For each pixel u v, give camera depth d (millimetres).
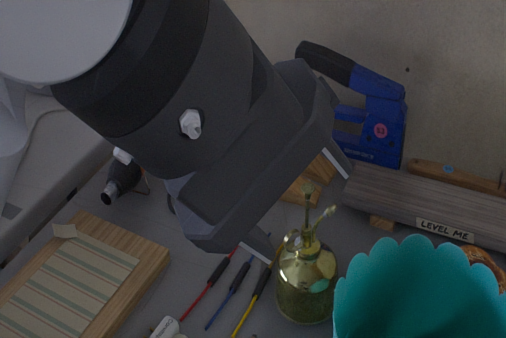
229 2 1066
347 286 626
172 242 840
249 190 352
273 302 753
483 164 974
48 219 1686
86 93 259
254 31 1069
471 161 982
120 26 218
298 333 717
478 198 830
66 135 1047
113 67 252
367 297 666
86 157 1007
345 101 1045
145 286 767
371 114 915
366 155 953
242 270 781
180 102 272
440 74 939
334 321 594
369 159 954
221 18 286
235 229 363
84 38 213
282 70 372
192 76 270
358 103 1034
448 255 640
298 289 701
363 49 983
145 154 291
